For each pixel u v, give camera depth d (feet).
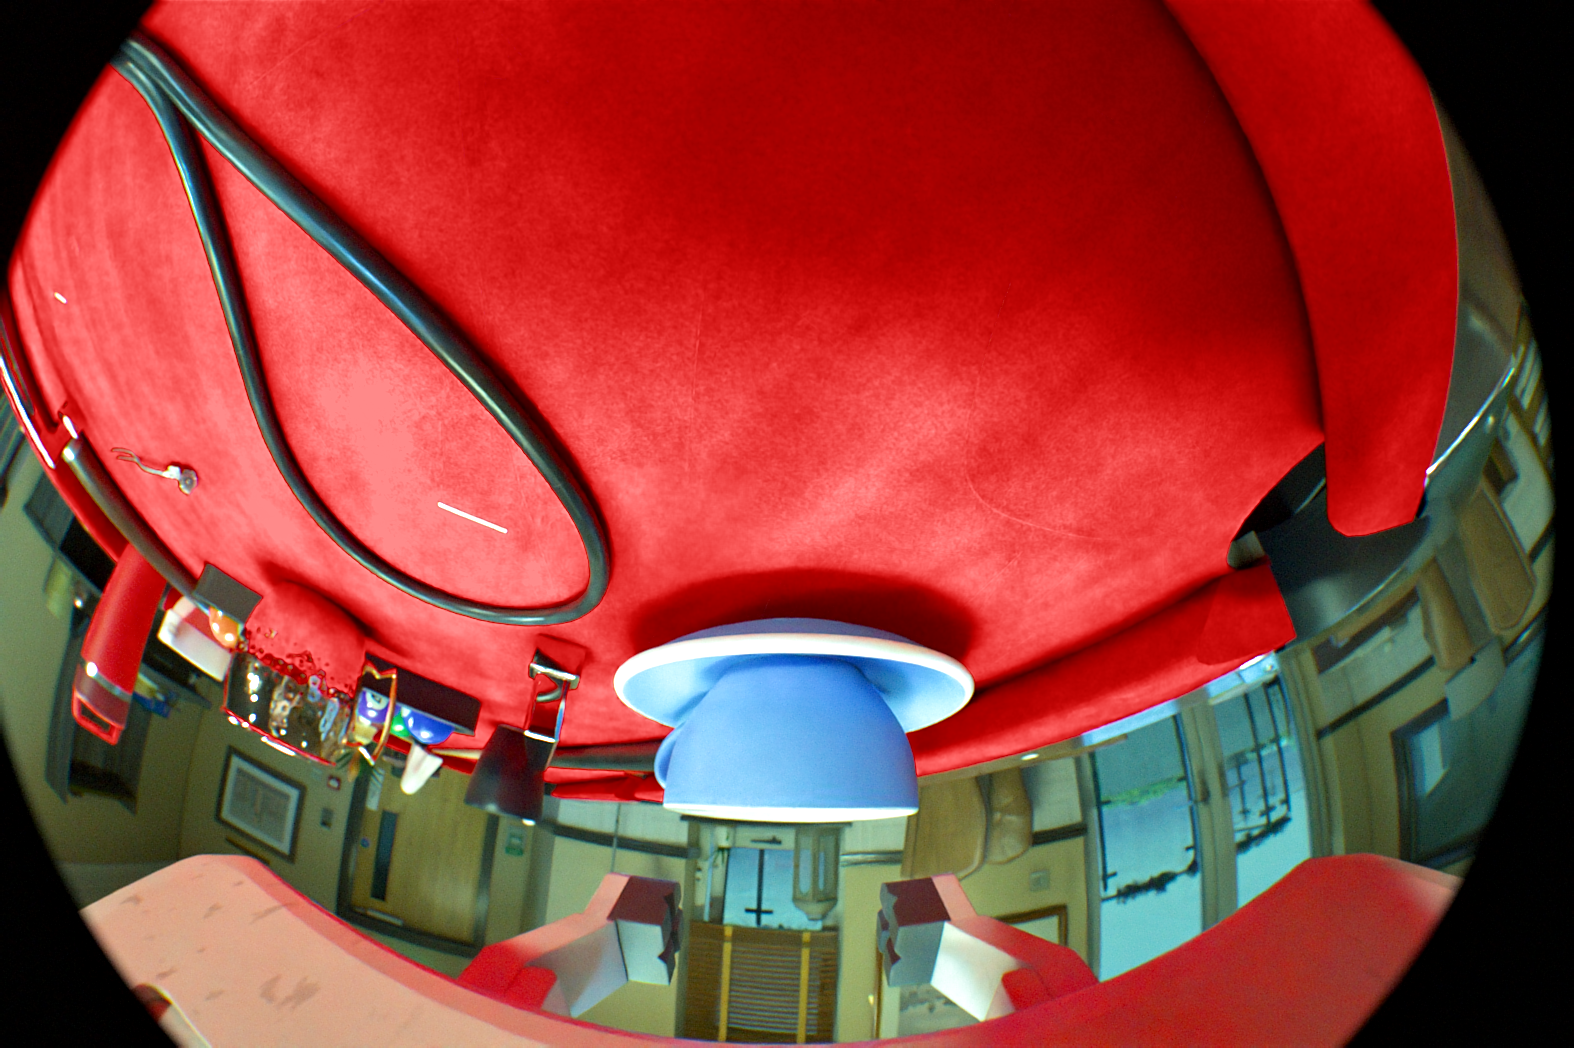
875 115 0.170
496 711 1.231
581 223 0.218
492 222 0.211
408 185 0.184
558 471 0.348
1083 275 0.219
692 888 6.154
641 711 0.679
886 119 0.171
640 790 1.861
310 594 0.651
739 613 0.563
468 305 0.253
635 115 0.173
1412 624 2.423
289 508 0.448
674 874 6.016
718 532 0.434
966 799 3.943
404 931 5.648
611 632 0.635
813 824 6.077
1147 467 0.335
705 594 0.529
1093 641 0.635
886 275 0.239
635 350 0.285
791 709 0.494
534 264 0.235
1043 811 5.377
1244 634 0.419
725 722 0.502
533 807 1.274
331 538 0.498
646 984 4.834
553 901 5.875
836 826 5.988
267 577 0.667
